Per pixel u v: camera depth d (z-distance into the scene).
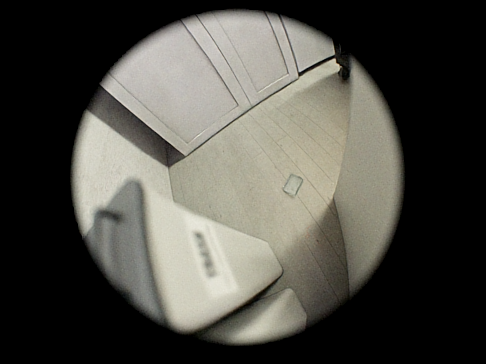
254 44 0.744
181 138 1.046
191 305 0.128
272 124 0.939
